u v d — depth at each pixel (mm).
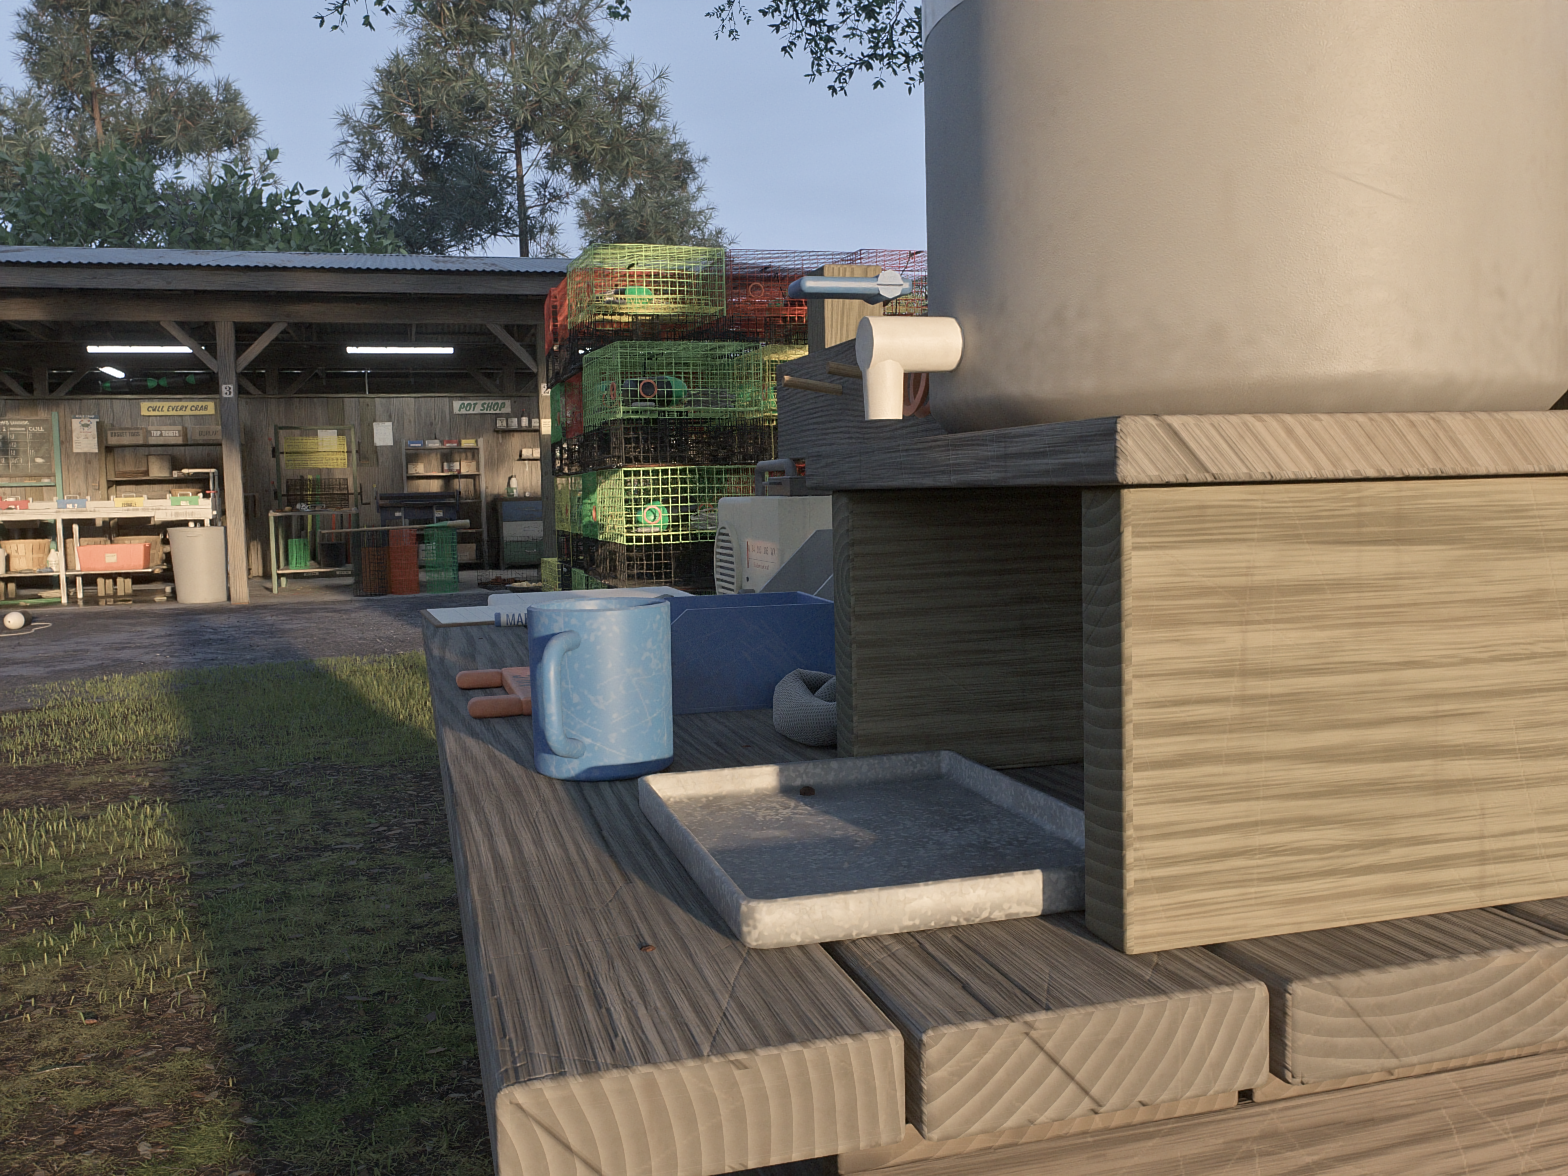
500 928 491
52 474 15276
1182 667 442
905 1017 403
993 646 729
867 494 704
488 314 12378
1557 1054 478
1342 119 473
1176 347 493
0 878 3300
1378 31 471
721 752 808
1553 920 472
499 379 20847
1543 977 445
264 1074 2124
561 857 584
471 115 26913
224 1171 1828
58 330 15028
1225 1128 441
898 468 599
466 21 27779
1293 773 457
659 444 5739
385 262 13205
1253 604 448
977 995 415
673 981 433
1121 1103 407
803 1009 407
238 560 11889
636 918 498
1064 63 509
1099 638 451
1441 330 483
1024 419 545
